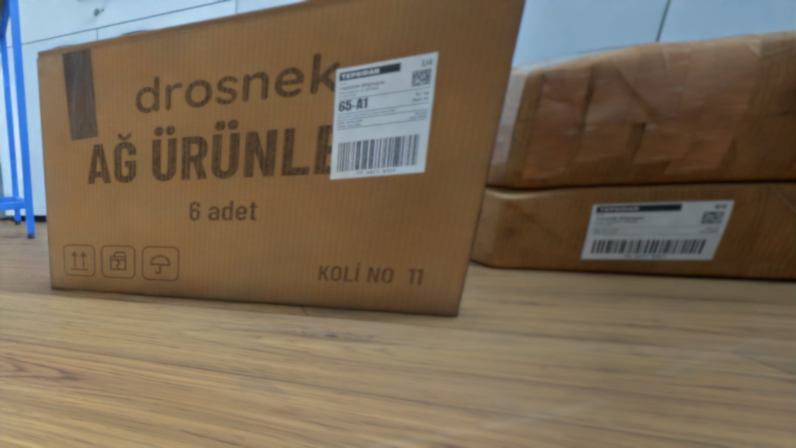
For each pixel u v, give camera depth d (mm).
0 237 1319
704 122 527
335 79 459
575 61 578
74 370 393
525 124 618
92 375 382
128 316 533
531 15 974
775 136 507
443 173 444
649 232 579
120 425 304
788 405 287
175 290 598
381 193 470
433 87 428
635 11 908
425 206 457
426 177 451
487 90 413
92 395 347
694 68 522
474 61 411
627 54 549
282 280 536
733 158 528
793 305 459
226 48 494
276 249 529
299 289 531
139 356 416
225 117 514
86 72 566
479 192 436
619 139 568
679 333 405
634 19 911
